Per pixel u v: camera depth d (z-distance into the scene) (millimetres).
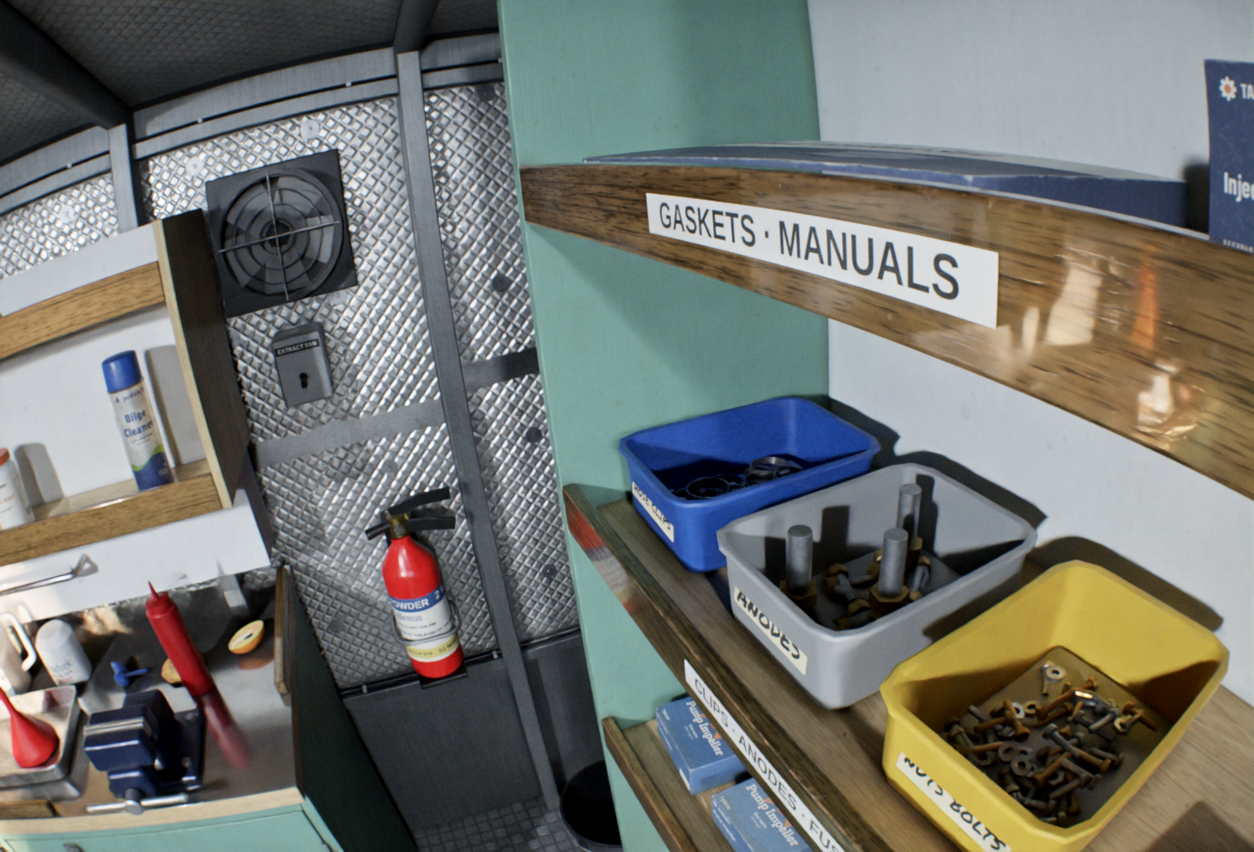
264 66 972
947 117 553
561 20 588
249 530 1081
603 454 754
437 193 1209
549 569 1551
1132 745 352
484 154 1214
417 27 921
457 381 1280
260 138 1044
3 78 539
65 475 908
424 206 1154
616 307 706
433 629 1285
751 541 570
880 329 237
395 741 1547
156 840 736
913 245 210
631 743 875
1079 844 274
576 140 635
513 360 1368
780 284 289
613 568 632
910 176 269
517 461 1436
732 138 693
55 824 636
